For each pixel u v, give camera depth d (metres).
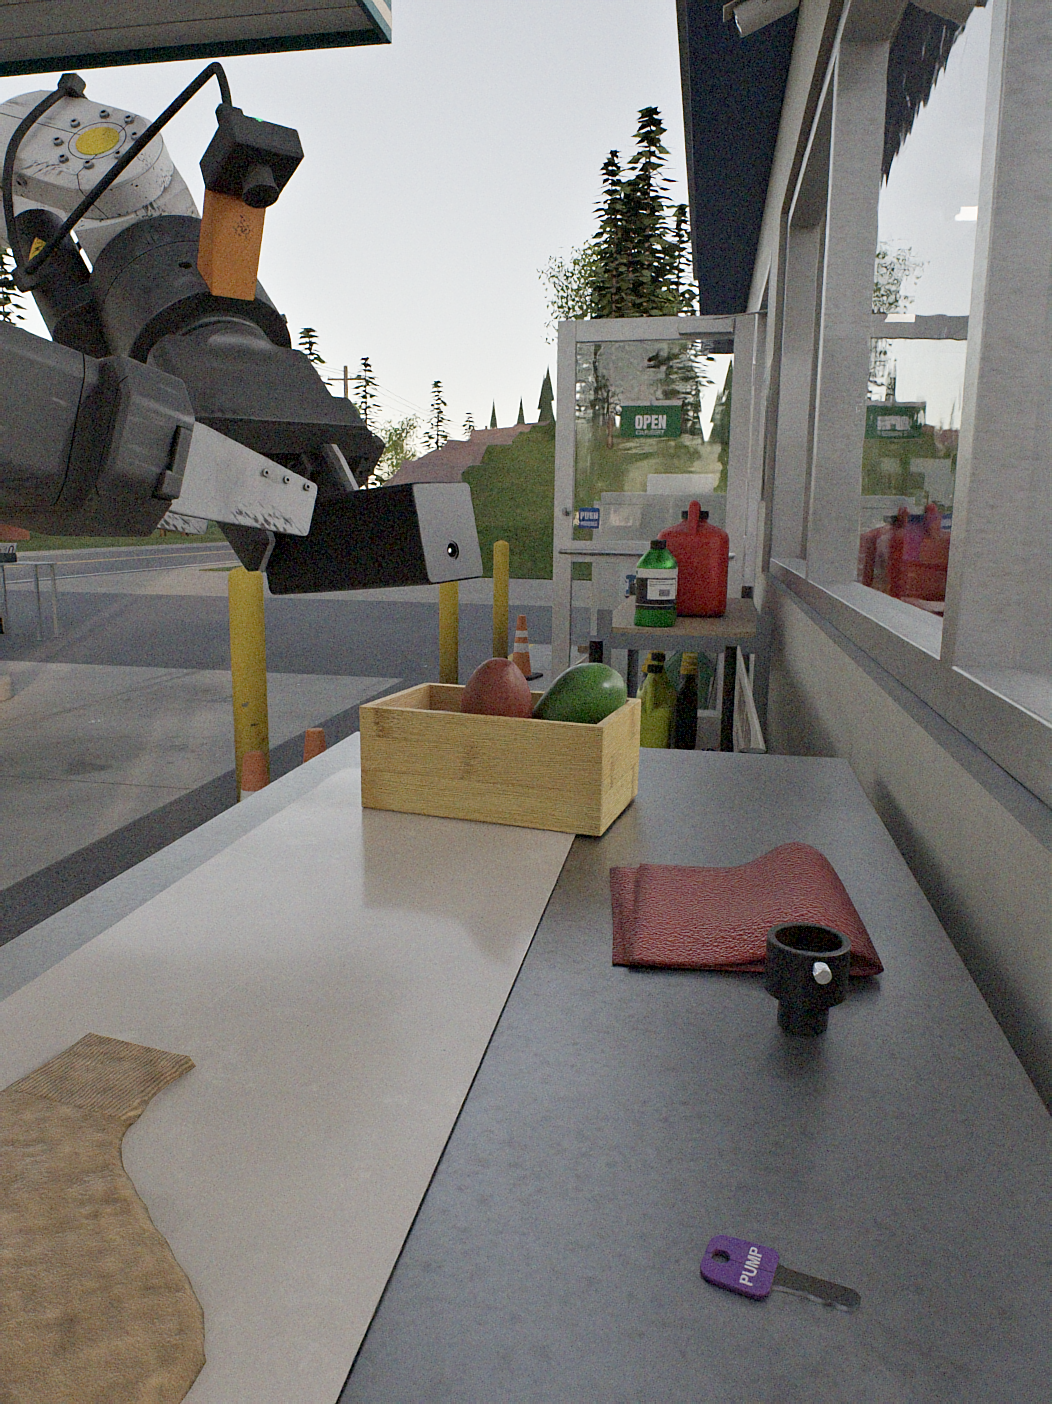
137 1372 0.263
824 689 1.460
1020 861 0.549
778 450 3.118
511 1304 0.301
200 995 0.489
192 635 9.355
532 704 0.872
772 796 0.870
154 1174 0.354
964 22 2.367
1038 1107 0.407
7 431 0.289
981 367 0.773
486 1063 0.437
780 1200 0.350
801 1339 0.289
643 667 2.782
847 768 0.973
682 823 0.789
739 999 0.499
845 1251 0.325
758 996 0.502
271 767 4.530
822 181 2.587
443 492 0.405
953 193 3.669
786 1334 0.291
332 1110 0.396
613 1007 0.489
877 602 1.458
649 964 0.534
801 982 0.452
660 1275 0.314
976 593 0.804
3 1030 0.451
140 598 13.292
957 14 2.367
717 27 2.639
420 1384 0.272
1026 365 0.766
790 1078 0.428
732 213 4.274
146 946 0.543
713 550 2.468
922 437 7.369
